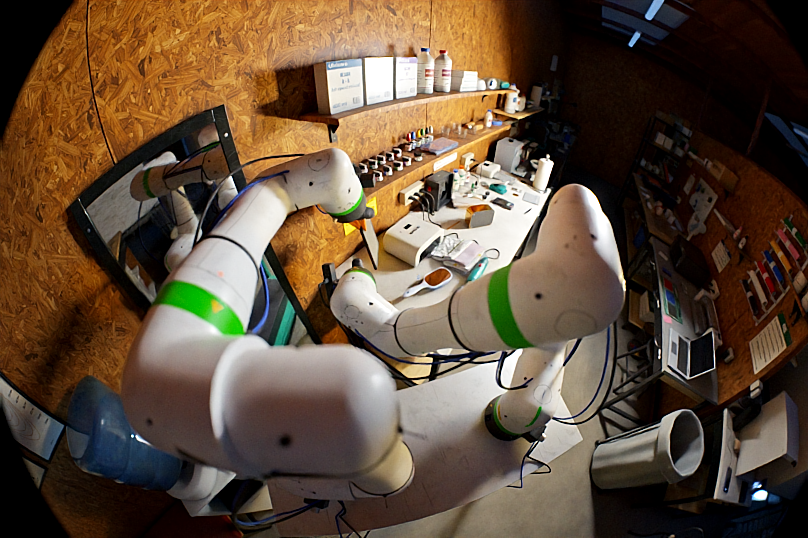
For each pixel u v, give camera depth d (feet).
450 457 1.968
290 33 1.391
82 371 0.682
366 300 1.719
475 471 1.865
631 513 2.607
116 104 0.547
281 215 1.335
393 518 1.538
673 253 4.859
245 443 0.384
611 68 9.264
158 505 1.328
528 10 4.240
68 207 0.466
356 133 2.748
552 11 5.534
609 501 3.032
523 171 6.438
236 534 1.746
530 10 4.318
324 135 2.398
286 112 1.886
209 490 1.381
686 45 3.086
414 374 4.864
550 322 0.850
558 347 1.849
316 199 1.481
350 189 1.574
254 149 1.824
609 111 11.213
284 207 1.365
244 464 0.398
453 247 3.891
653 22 3.043
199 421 0.346
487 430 2.146
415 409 2.298
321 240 3.150
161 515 1.317
